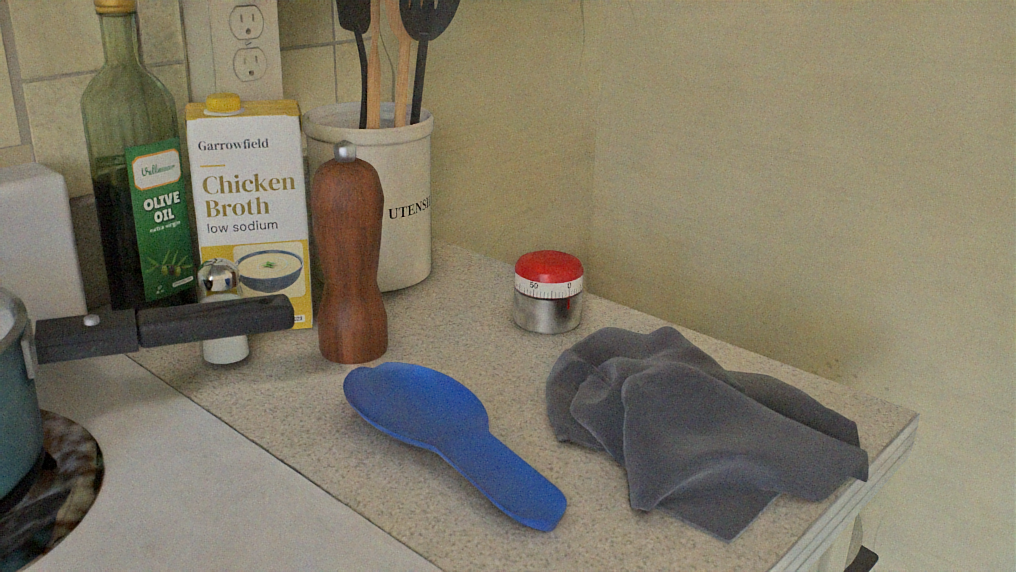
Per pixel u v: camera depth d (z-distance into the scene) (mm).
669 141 1298
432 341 795
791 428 630
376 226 722
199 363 747
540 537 557
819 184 1165
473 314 848
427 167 879
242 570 521
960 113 1028
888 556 1245
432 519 570
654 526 569
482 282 918
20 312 556
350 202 698
